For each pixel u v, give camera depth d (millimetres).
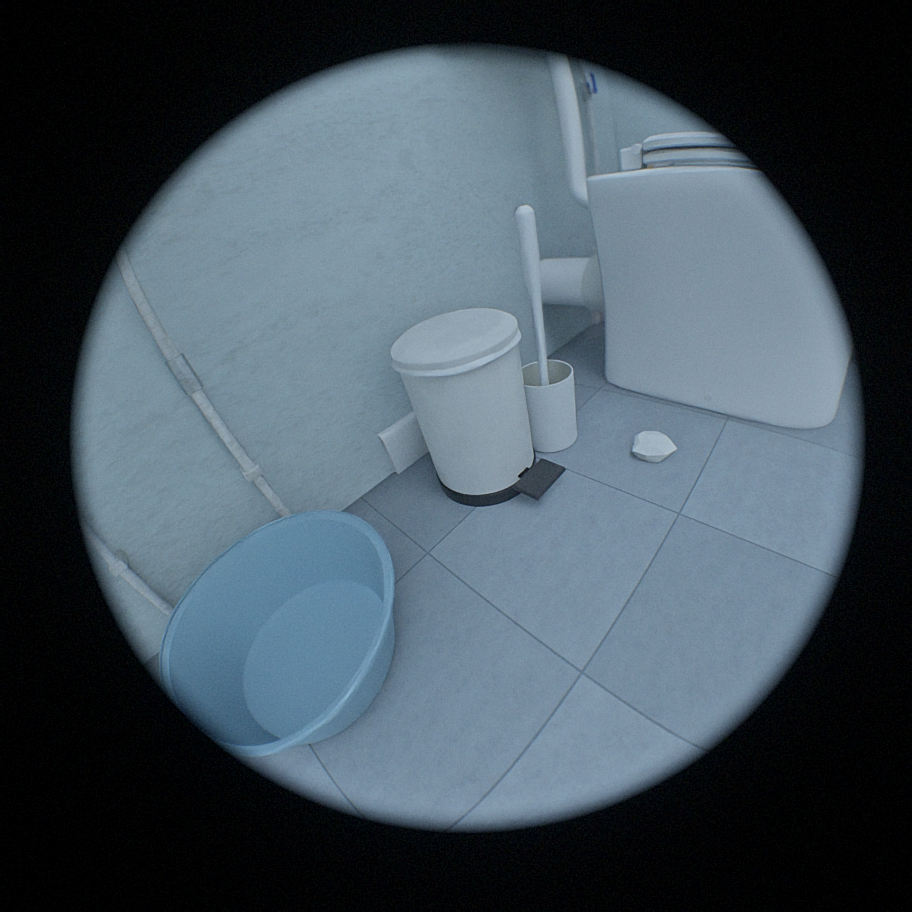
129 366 337
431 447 513
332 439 552
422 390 434
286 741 234
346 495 602
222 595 405
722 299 469
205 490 436
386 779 280
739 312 466
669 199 406
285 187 394
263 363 446
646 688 300
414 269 563
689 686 290
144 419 364
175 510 414
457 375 406
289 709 345
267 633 430
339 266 477
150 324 322
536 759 274
